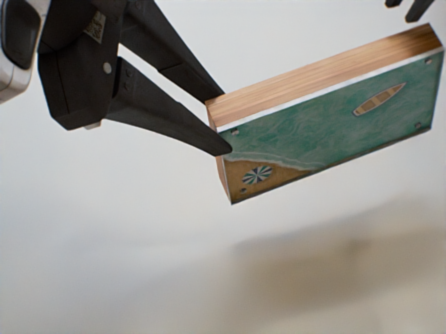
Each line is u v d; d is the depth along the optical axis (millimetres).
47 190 755
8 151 770
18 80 429
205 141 596
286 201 763
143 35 561
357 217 759
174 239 742
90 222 744
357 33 846
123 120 549
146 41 566
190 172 770
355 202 766
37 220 742
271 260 738
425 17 860
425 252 748
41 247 732
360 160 784
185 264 732
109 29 518
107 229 742
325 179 774
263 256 739
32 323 702
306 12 854
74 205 750
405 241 751
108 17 505
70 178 762
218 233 746
